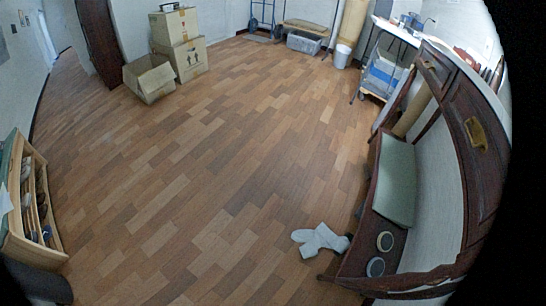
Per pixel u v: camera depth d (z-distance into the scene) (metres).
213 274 0.482
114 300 0.292
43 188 0.585
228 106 1.168
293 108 1.156
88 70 1.633
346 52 1.473
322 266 0.475
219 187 0.763
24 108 0.865
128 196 0.695
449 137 0.347
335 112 1.133
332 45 1.917
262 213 0.673
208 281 0.458
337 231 0.578
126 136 0.972
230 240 0.589
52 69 2.537
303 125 1.042
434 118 0.481
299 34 2.142
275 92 1.287
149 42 1.310
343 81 1.461
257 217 0.661
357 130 1.005
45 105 1.315
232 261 0.525
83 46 1.410
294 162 0.855
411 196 0.442
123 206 0.653
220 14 2.010
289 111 1.134
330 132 0.997
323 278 0.391
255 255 0.542
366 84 1.160
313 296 0.380
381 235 0.381
